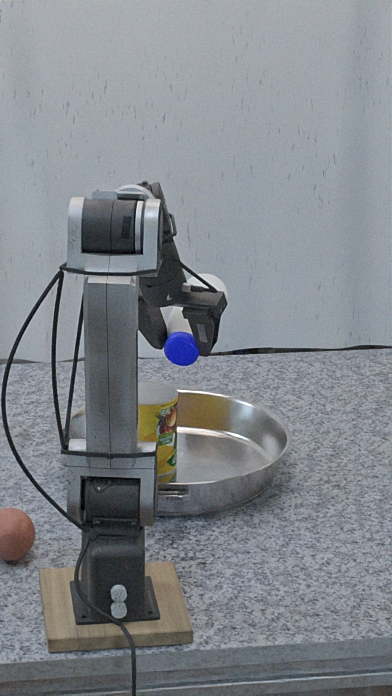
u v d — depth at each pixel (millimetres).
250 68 2373
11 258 2422
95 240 1627
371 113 2424
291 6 2346
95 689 1713
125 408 1654
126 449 1673
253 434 2168
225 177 2420
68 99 2341
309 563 1876
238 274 2482
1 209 2395
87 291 1607
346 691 2859
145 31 2315
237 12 2338
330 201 2454
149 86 2343
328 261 2487
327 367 2461
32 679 1678
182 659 1696
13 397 2332
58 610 1732
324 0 2348
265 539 1931
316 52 2374
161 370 2439
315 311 2516
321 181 2443
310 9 2351
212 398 2205
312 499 2034
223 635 1723
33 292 2429
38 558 1878
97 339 1625
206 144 2394
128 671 1691
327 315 2518
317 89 2394
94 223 1624
